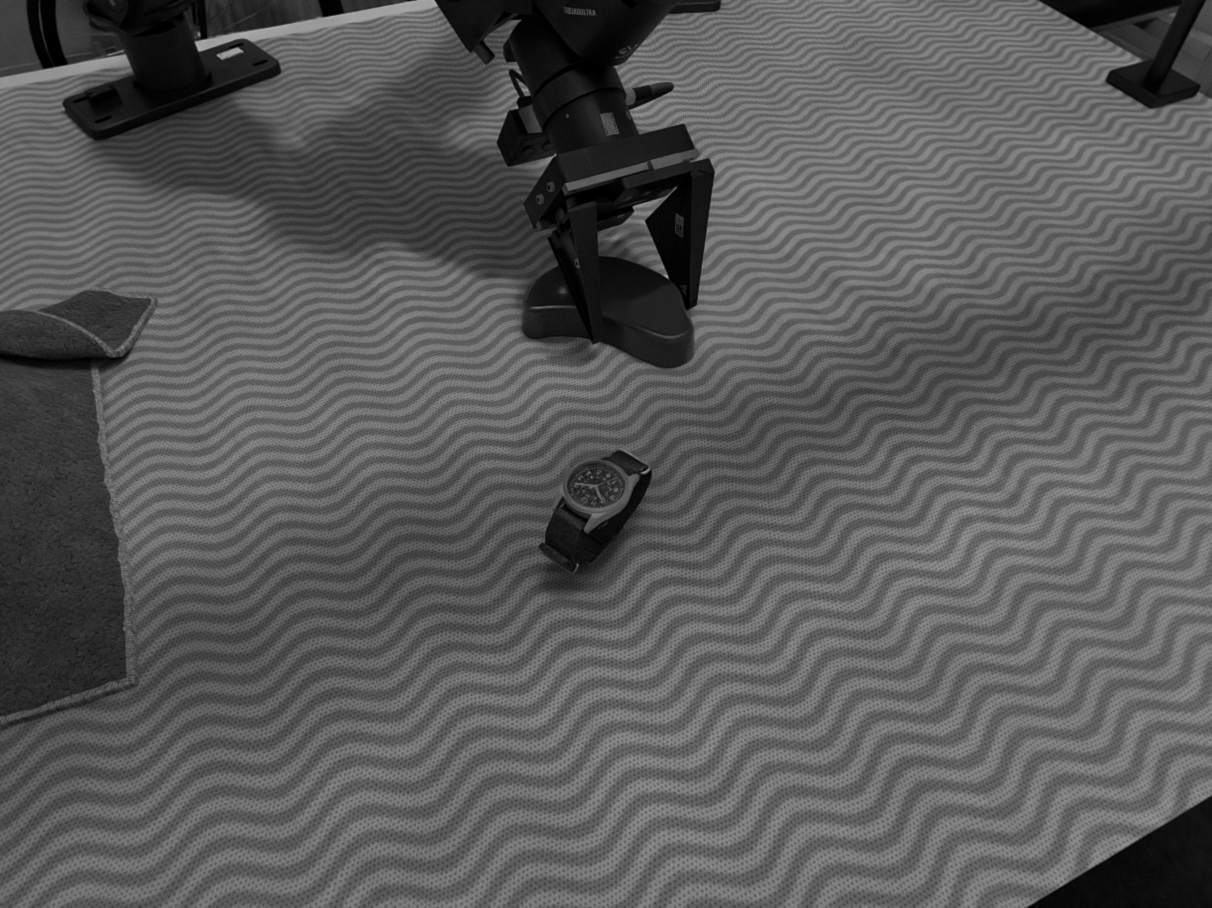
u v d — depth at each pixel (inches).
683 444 21.72
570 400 22.64
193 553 19.55
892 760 16.70
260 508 20.36
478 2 20.95
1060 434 22.04
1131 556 19.71
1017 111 32.14
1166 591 19.13
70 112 30.87
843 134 31.02
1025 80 33.63
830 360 23.67
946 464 21.38
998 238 27.21
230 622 18.46
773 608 18.78
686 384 23.05
